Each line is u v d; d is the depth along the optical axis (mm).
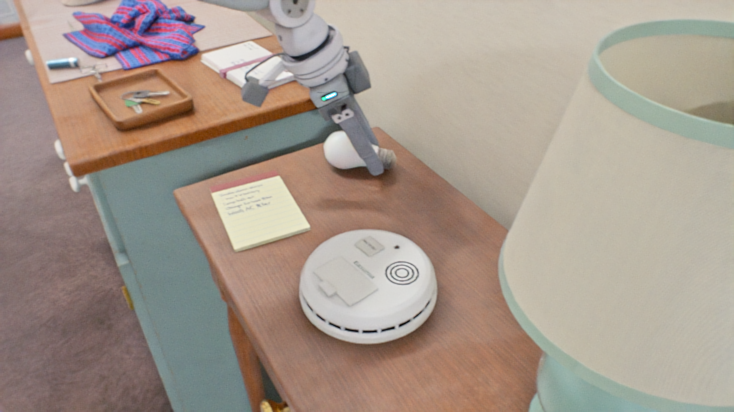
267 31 1058
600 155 257
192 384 1060
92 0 1200
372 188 700
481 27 605
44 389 1414
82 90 879
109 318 1594
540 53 545
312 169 735
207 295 966
